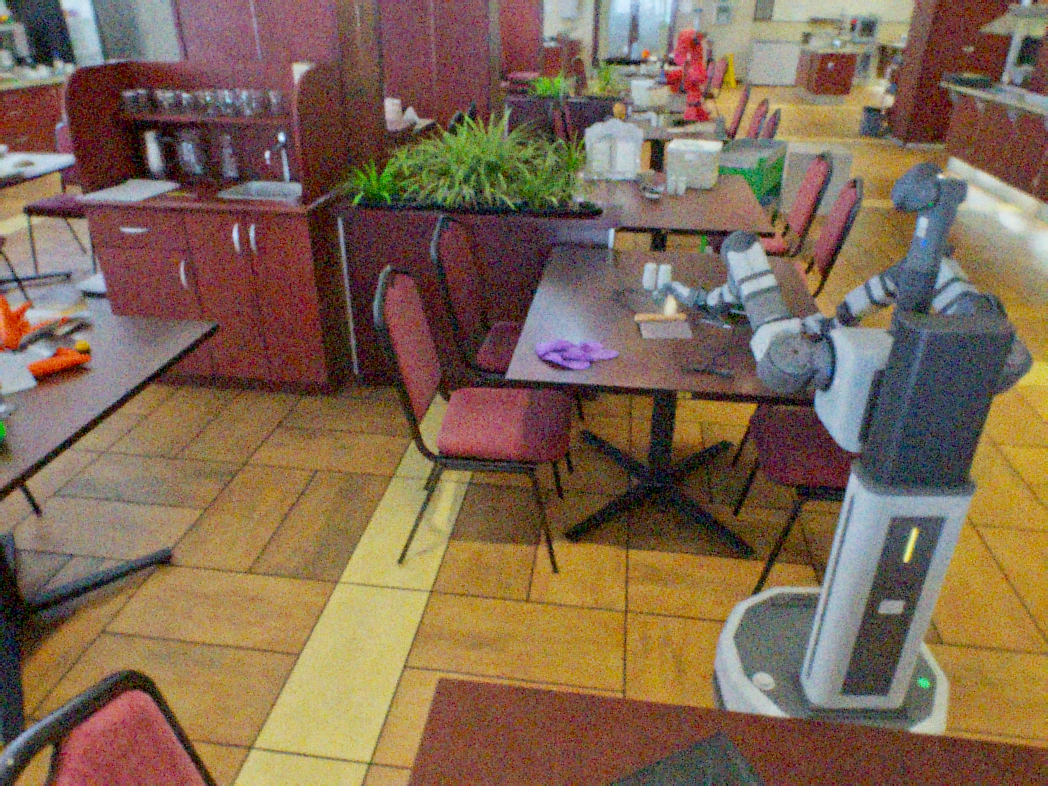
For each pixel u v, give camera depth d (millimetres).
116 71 3339
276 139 3490
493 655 2147
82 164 3171
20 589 2375
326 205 3287
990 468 3022
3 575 2139
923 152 9352
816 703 1682
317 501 2799
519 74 9660
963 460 1390
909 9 15982
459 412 2431
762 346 1541
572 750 1025
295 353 3404
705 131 5868
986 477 2965
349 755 1861
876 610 1539
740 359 2144
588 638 2206
